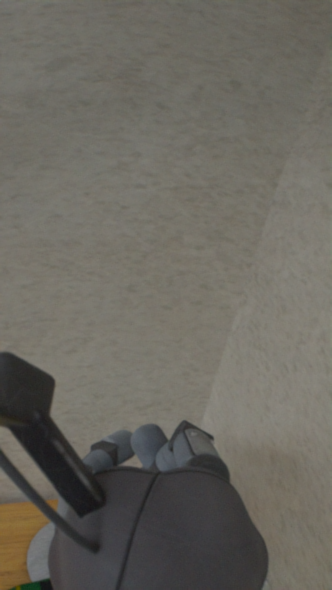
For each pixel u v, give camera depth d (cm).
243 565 12.9
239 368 40.9
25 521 50.9
